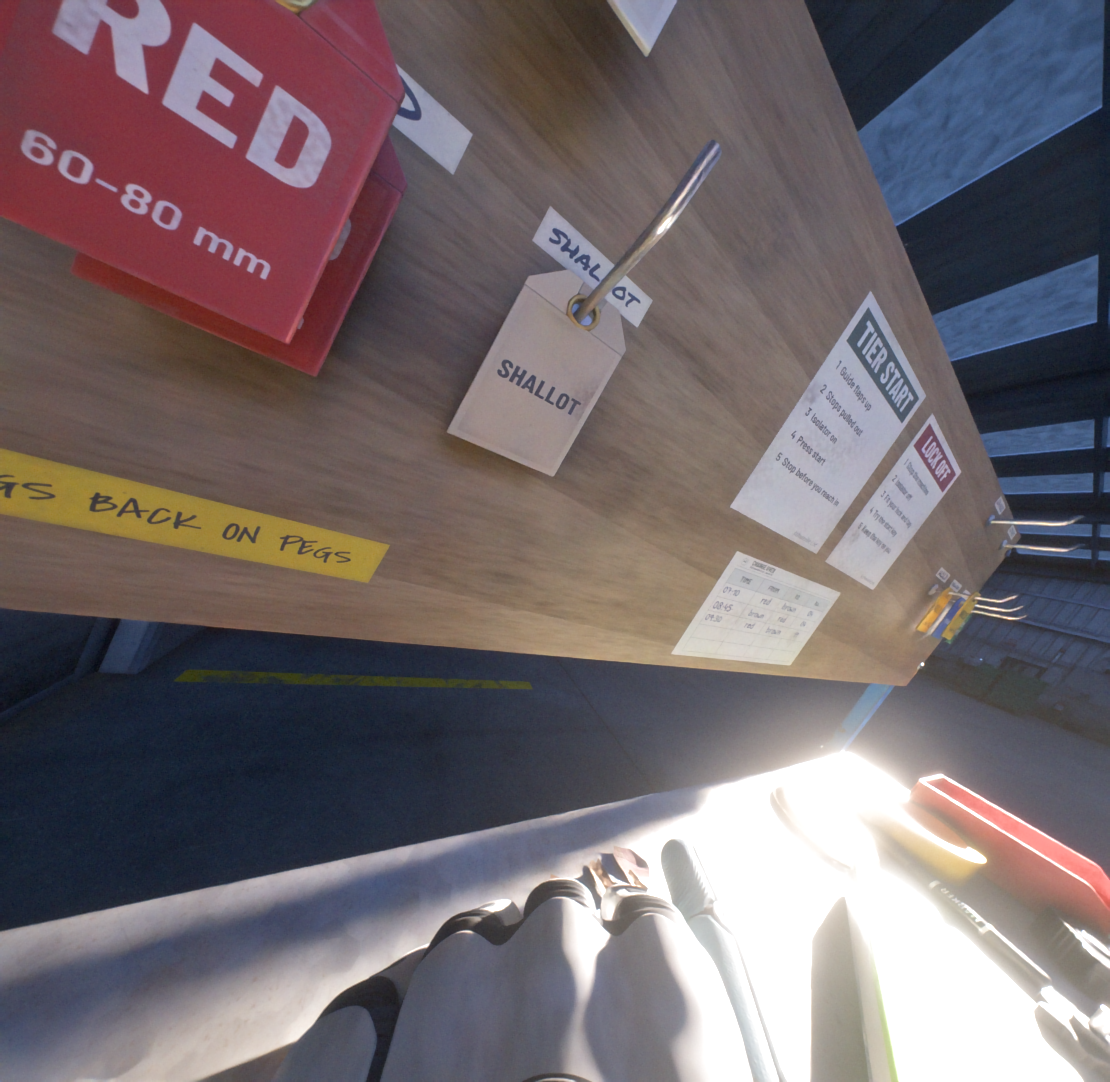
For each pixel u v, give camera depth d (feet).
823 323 0.647
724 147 0.454
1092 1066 0.729
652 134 0.413
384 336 0.374
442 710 4.104
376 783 2.883
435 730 3.733
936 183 8.358
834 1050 0.619
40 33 0.171
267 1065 0.421
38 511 0.312
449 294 0.385
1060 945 1.001
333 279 0.301
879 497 0.990
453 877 0.692
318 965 0.515
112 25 0.178
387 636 0.501
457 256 0.376
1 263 0.260
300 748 2.972
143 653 3.097
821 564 0.990
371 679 4.241
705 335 0.546
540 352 0.398
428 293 0.377
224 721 2.988
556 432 0.440
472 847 0.763
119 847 1.963
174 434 0.332
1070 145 7.157
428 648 5.509
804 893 0.937
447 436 0.438
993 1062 0.581
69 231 0.194
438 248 0.366
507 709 4.566
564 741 4.291
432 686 4.516
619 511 0.602
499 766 3.524
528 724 4.393
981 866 1.179
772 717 7.604
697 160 0.253
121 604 0.361
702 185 0.460
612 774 3.978
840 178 0.548
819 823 1.269
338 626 0.466
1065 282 9.614
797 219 0.541
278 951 0.516
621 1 0.283
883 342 0.742
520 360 0.391
